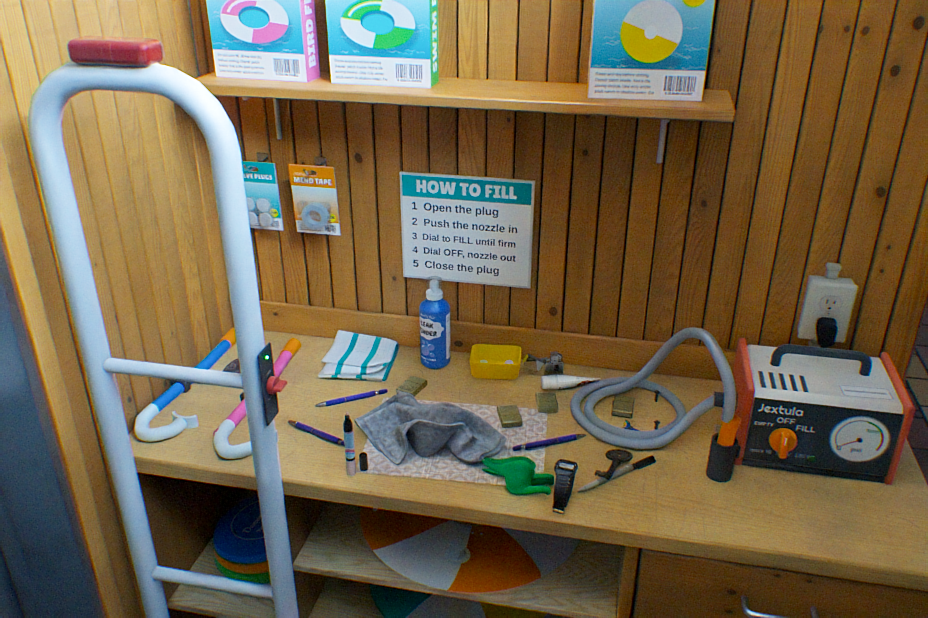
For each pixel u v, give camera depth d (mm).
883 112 1333
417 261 1626
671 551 1222
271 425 1203
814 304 1464
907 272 1440
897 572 1153
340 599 1592
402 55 1357
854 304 1486
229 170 1017
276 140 1586
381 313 1701
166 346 1540
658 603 1278
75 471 1292
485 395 1550
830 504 1274
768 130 1384
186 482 1608
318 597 1598
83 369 1307
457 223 1571
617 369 1634
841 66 1316
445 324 1593
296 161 1605
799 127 1377
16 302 1141
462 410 1393
